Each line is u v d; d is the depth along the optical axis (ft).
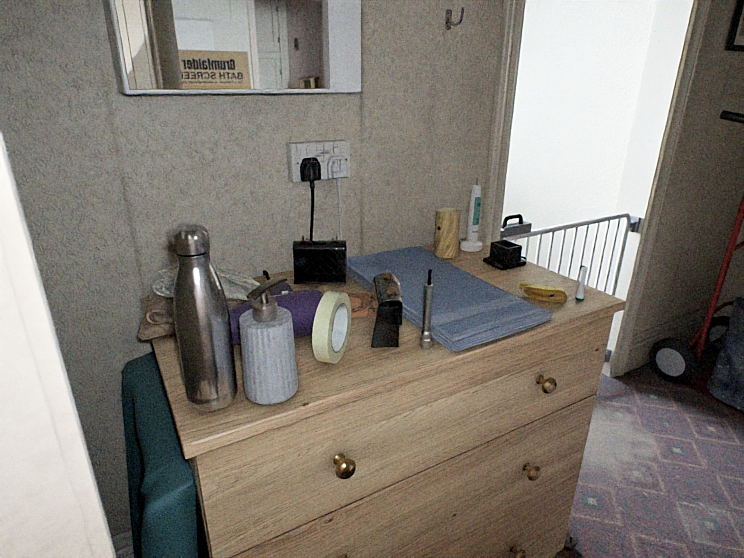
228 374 2.162
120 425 3.679
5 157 0.752
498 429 3.159
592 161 7.176
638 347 7.200
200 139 3.291
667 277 7.076
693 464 5.544
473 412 2.964
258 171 3.561
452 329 2.788
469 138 4.429
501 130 4.495
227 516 2.281
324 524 2.632
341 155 3.726
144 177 3.197
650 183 6.115
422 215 4.453
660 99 5.825
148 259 3.381
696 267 7.417
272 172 3.616
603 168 7.041
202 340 2.030
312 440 2.388
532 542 3.934
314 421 2.354
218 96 3.258
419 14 3.783
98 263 3.231
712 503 5.032
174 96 3.128
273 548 2.500
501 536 3.647
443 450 2.941
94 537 1.021
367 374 2.491
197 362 2.066
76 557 0.979
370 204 4.135
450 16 3.914
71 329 3.283
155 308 2.849
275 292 3.118
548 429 3.472
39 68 2.744
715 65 5.940
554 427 3.505
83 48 2.813
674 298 7.395
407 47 3.825
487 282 3.496
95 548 1.029
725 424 6.194
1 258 0.756
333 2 2.886
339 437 2.473
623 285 6.699
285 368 2.197
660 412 6.411
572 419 3.596
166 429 2.692
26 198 2.915
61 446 0.920
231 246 3.648
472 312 3.015
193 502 2.342
